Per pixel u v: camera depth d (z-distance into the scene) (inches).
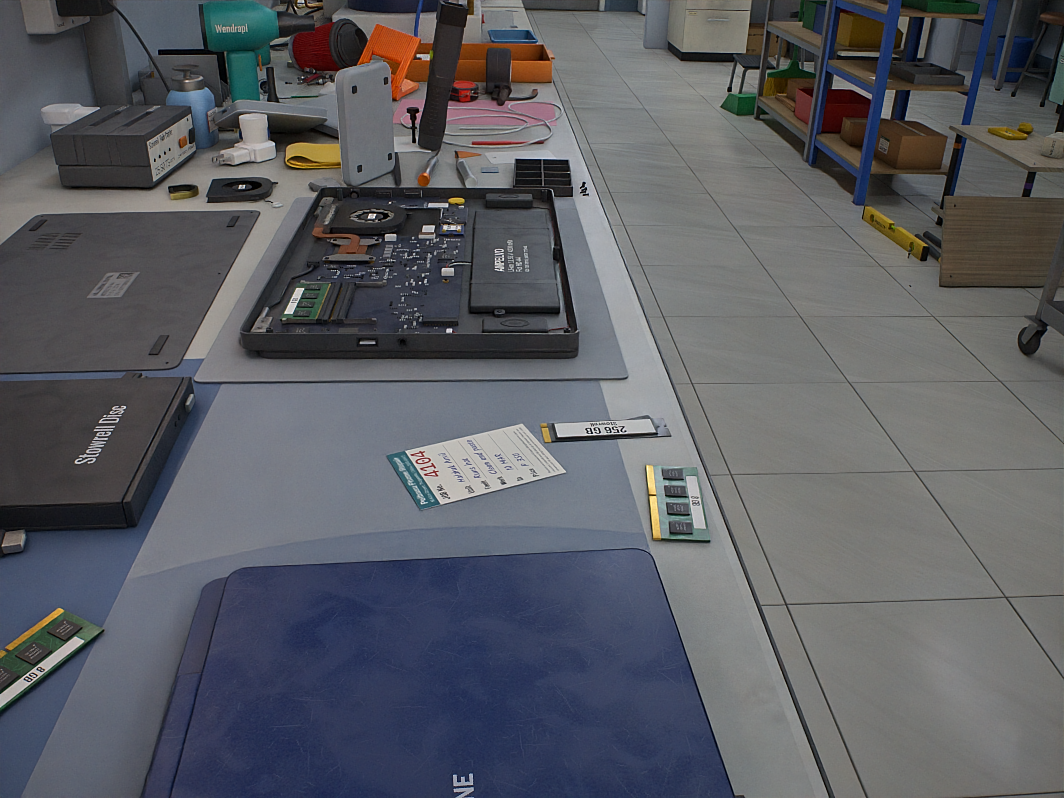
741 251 123.56
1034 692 56.00
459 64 62.05
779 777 14.07
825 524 70.81
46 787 13.58
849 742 52.56
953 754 51.85
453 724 14.00
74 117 44.42
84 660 15.86
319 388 24.59
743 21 252.17
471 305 27.97
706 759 13.52
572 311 27.82
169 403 22.34
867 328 102.74
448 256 31.83
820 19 169.87
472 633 15.72
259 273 31.44
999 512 72.52
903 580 65.16
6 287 30.11
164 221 36.12
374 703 14.32
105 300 29.29
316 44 62.01
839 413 85.88
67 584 17.57
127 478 19.51
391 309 27.95
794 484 75.50
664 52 271.86
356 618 15.97
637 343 27.38
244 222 36.14
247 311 28.67
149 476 20.05
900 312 106.86
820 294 111.03
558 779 13.17
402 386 24.78
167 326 27.67
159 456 20.78
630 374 25.65
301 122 46.82
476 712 14.21
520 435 22.66
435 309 28.01
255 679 14.68
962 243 113.16
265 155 44.09
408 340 25.76
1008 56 229.72
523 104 56.51
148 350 26.25
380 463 21.51
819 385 90.65
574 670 15.02
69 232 34.87
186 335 27.15
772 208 140.51
